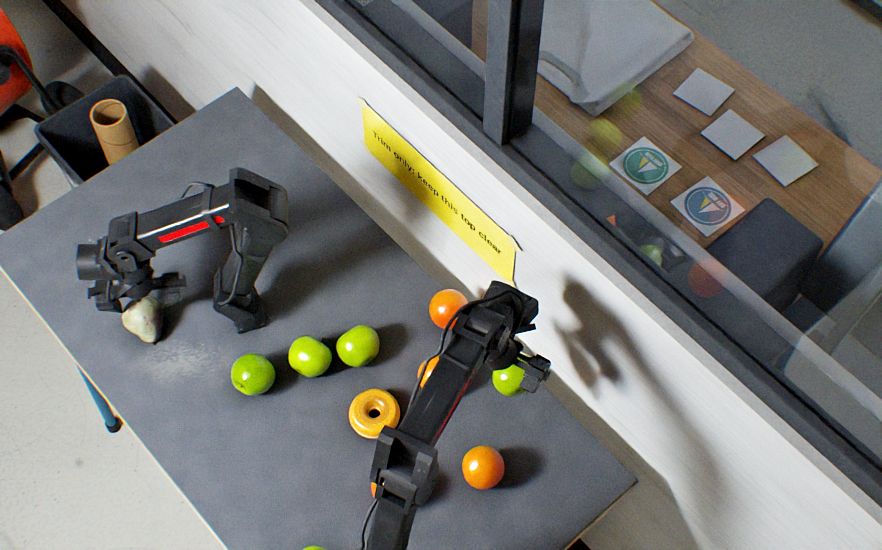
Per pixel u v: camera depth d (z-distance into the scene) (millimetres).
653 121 2446
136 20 3050
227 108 2512
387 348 2212
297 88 2418
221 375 2181
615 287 1834
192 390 2165
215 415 2139
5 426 2949
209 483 2071
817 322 2045
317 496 2060
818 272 1933
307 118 2477
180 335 2225
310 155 2601
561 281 1974
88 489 2863
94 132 3073
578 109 2462
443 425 1700
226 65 2691
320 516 2041
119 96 3052
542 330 2160
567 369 2175
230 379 2177
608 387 2078
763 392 1710
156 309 2184
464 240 2187
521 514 2044
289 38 2291
